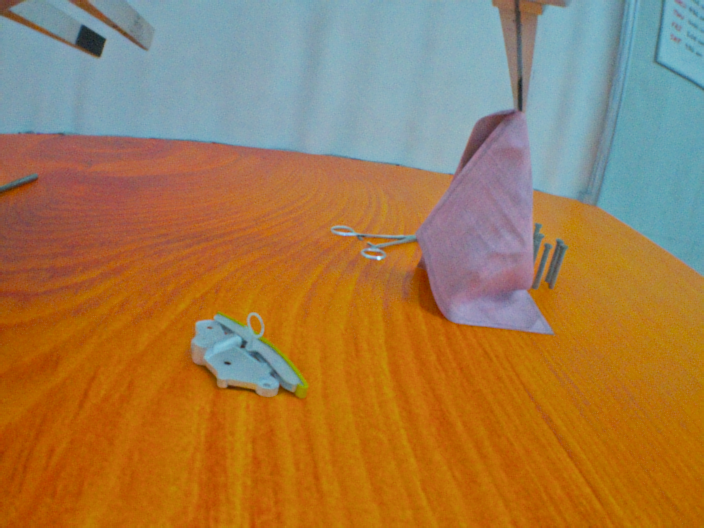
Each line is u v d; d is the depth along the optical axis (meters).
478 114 1.115
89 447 0.244
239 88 1.000
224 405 0.309
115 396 0.290
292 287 0.480
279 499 0.246
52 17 0.271
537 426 0.339
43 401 0.264
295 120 1.062
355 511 0.247
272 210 0.679
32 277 0.396
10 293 0.363
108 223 0.542
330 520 0.239
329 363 0.376
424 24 1.013
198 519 0.221
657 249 0.936
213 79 0.991
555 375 0.408
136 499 0.221
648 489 0.277
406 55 1.039
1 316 0.330
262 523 0.228
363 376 0.367
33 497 0.197
